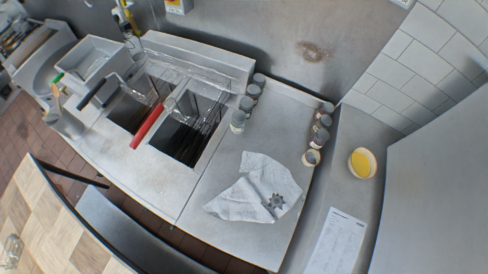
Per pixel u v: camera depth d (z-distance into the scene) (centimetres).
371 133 63.9
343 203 50.9
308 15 50.2
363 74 56.9
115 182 60.4
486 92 19.5
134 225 104.0
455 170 24.9
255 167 64.6
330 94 73.1
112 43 71.8
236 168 66.0
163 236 120.8
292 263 47.0
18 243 40.1
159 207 57.6
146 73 88.0
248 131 73.5
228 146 70.0
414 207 33.7
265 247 52.7
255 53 74.3
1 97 152.3
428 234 25.3
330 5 43.9
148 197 59.0
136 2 73.8
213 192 61.4
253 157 68.0
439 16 27.1
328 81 68.1
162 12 74.3
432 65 38.1
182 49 73.5
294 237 57.0
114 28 99.9
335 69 61.8
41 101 91.3
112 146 67.4
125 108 85.0
